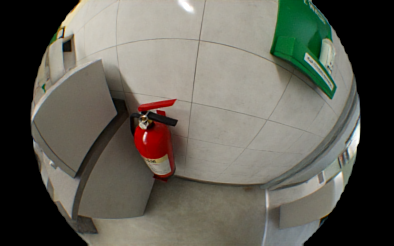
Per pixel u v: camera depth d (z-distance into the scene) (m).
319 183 0.675
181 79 0.298
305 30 0.081
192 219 0.688
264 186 0.888
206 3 0.139
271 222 0.546
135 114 0.287
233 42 0.202
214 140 0.464
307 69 0.116
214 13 0.157
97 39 0.194
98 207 0.179
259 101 0.296
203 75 0.279
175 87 0.320
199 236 0.538
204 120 0.393
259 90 0.272
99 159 0.263
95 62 0.190
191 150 0.556
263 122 0.347
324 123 0.250
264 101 0.291
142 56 0.258
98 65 0.208
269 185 0.836
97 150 0.254
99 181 0.242
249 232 0.519
